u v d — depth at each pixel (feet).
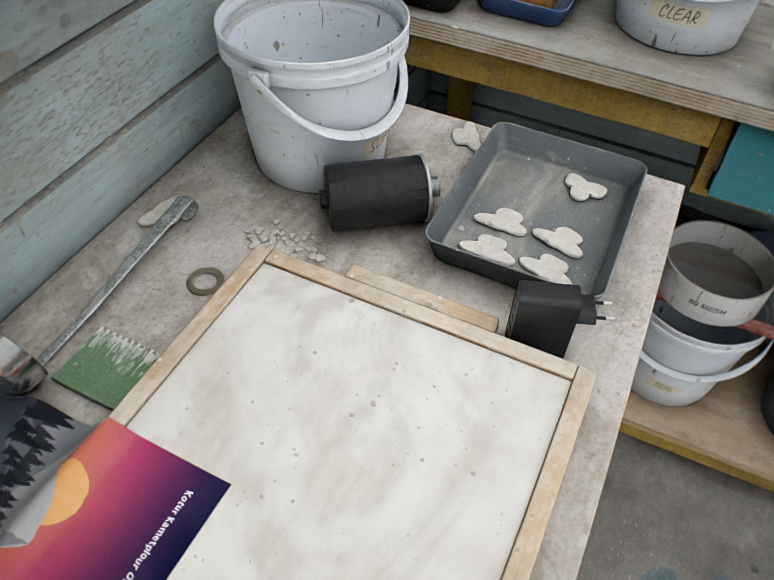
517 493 1.699
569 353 2.168
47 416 1.963
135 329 2.196
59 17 2.013
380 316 2.083
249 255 2.230
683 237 4.121
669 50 2.782
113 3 2.189
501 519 1.652
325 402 1.869
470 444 1.791
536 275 2.373
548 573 1.694
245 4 2.559
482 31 2.873
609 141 5.133
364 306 2.108
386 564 1.572
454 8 3.016
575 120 5.127
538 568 1.702
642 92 2.715
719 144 2.866
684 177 5.035
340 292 2.148
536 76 3.013
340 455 1.761
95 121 2.303
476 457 1.765
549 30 2.897
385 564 1.572
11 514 1.680
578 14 3.010
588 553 4.163
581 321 1.976
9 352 1.835
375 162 2.418
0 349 1.825
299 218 2.575
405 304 2.100
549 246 2.482
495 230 2.534
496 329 2.086
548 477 1.716
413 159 2.429
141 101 2.475
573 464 1.902
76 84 2.168
